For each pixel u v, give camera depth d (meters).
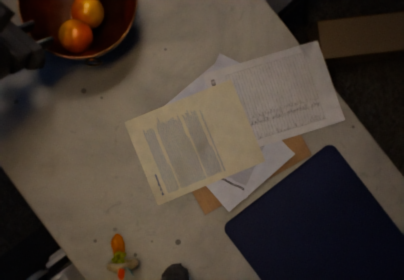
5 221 1.851
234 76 1.166
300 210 1.148
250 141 1.152
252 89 1.162
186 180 1.142
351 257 1.144
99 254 1.127
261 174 1.145
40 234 1.685
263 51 1.174
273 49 1.176
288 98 1.165
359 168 1.162
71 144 1.143
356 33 1.800
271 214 1.145
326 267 1.141
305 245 1.143
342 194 1.154
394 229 1.152
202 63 1.167
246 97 1.160
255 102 1.160
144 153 1.147
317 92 1.171
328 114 1.167
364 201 1.155
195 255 1.134
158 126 1.151
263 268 1.136
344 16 1.952
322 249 1.143
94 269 1.124
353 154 1.164
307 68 1.174
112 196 1.138
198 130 1.149
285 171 1.155
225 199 1.141
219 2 1.179
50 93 1.150
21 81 1.150
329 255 1.143
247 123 1.155
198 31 1.173
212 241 1.138
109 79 1.157
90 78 1.156
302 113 1.165
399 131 1.926
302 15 1.947
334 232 1.147
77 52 1.081
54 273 1.231
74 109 1.149
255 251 1.138
